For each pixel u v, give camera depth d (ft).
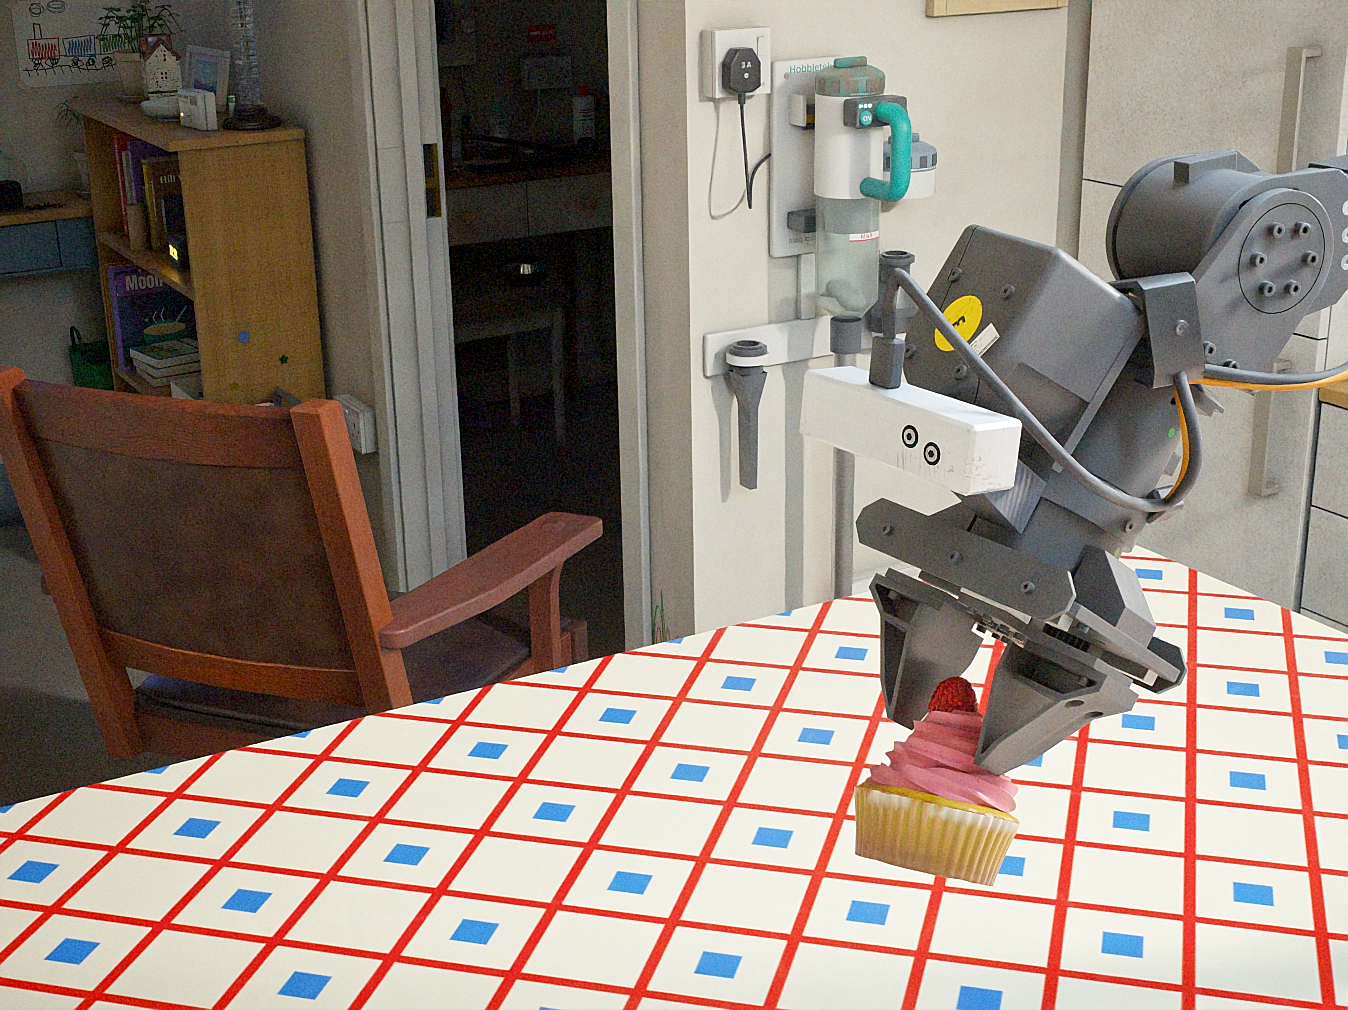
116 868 4.054
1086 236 9.195
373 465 12.471
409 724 4.698
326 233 12.433
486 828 4.191
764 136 8.361
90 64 15.364
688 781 4.384
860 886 3.929
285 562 7.393
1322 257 2.351
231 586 7.552
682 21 8.017
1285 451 8.335
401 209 11.539
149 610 7.843
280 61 12.597
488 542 14.474
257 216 12.299
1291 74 7.781
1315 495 8.253
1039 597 2.223
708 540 8.833
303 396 12.821
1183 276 2.276
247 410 7.043
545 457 16.474
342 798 4.336
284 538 7.324
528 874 3.999
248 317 12.462
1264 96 8.068
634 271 8.700
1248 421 8.494
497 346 18.027
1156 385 2.289
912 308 8.739
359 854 4.092
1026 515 2.334
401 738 4.624
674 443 8.775
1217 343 2.316
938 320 2.157
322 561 7.349
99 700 8.294
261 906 3.897
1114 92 8.846
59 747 11.264
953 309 2.305
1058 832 4.128
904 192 7.915
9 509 14.895
